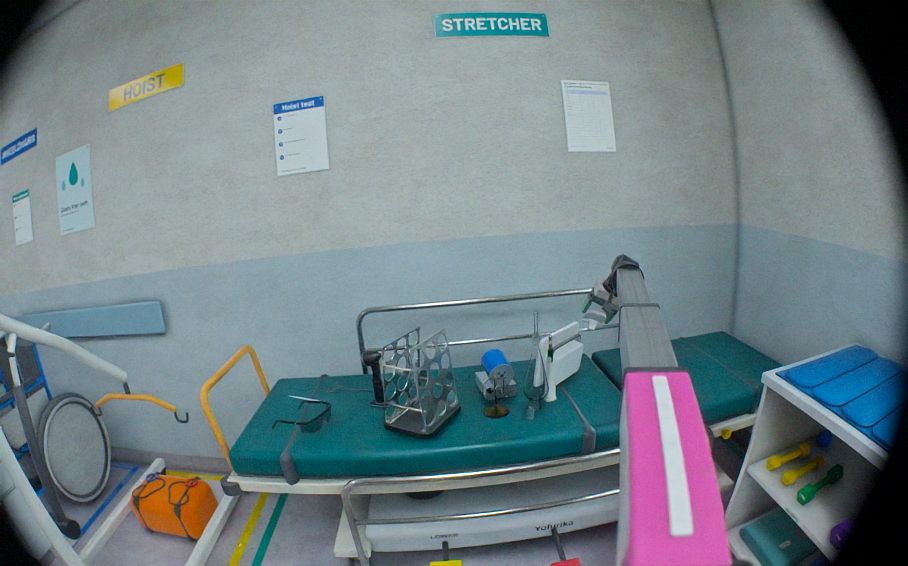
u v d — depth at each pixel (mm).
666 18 1476
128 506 1426
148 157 1574
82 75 1444
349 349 1788
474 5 1478
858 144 837
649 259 1730
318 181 1632
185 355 1784
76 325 1693
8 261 1641
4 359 1374
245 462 1119
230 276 1707
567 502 1118
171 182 1606
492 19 1490
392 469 1126
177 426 1872
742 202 1641
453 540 1239
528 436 1133
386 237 1688
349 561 1383
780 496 824
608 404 1234
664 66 1534
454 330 1779
